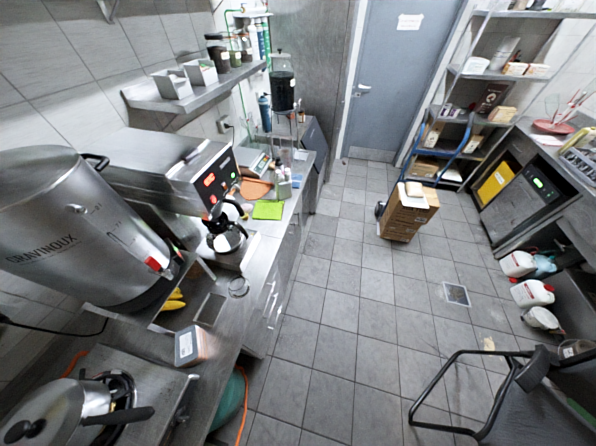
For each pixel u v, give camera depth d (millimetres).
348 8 1435
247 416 1202
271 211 1127
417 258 1952
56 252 350
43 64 526
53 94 554
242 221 1086
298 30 1585
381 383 1312
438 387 1301
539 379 715
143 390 552
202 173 507
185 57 938
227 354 680
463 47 1913
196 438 550
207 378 637
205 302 793
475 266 1901
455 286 1762
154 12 767
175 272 620
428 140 2289
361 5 1872
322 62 1702
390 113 2558
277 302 1363
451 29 1858
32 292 591
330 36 1565
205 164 525
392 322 1561
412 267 1885
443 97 2240
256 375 1332
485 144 2400
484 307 1646
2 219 284
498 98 1999
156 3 768
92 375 573
